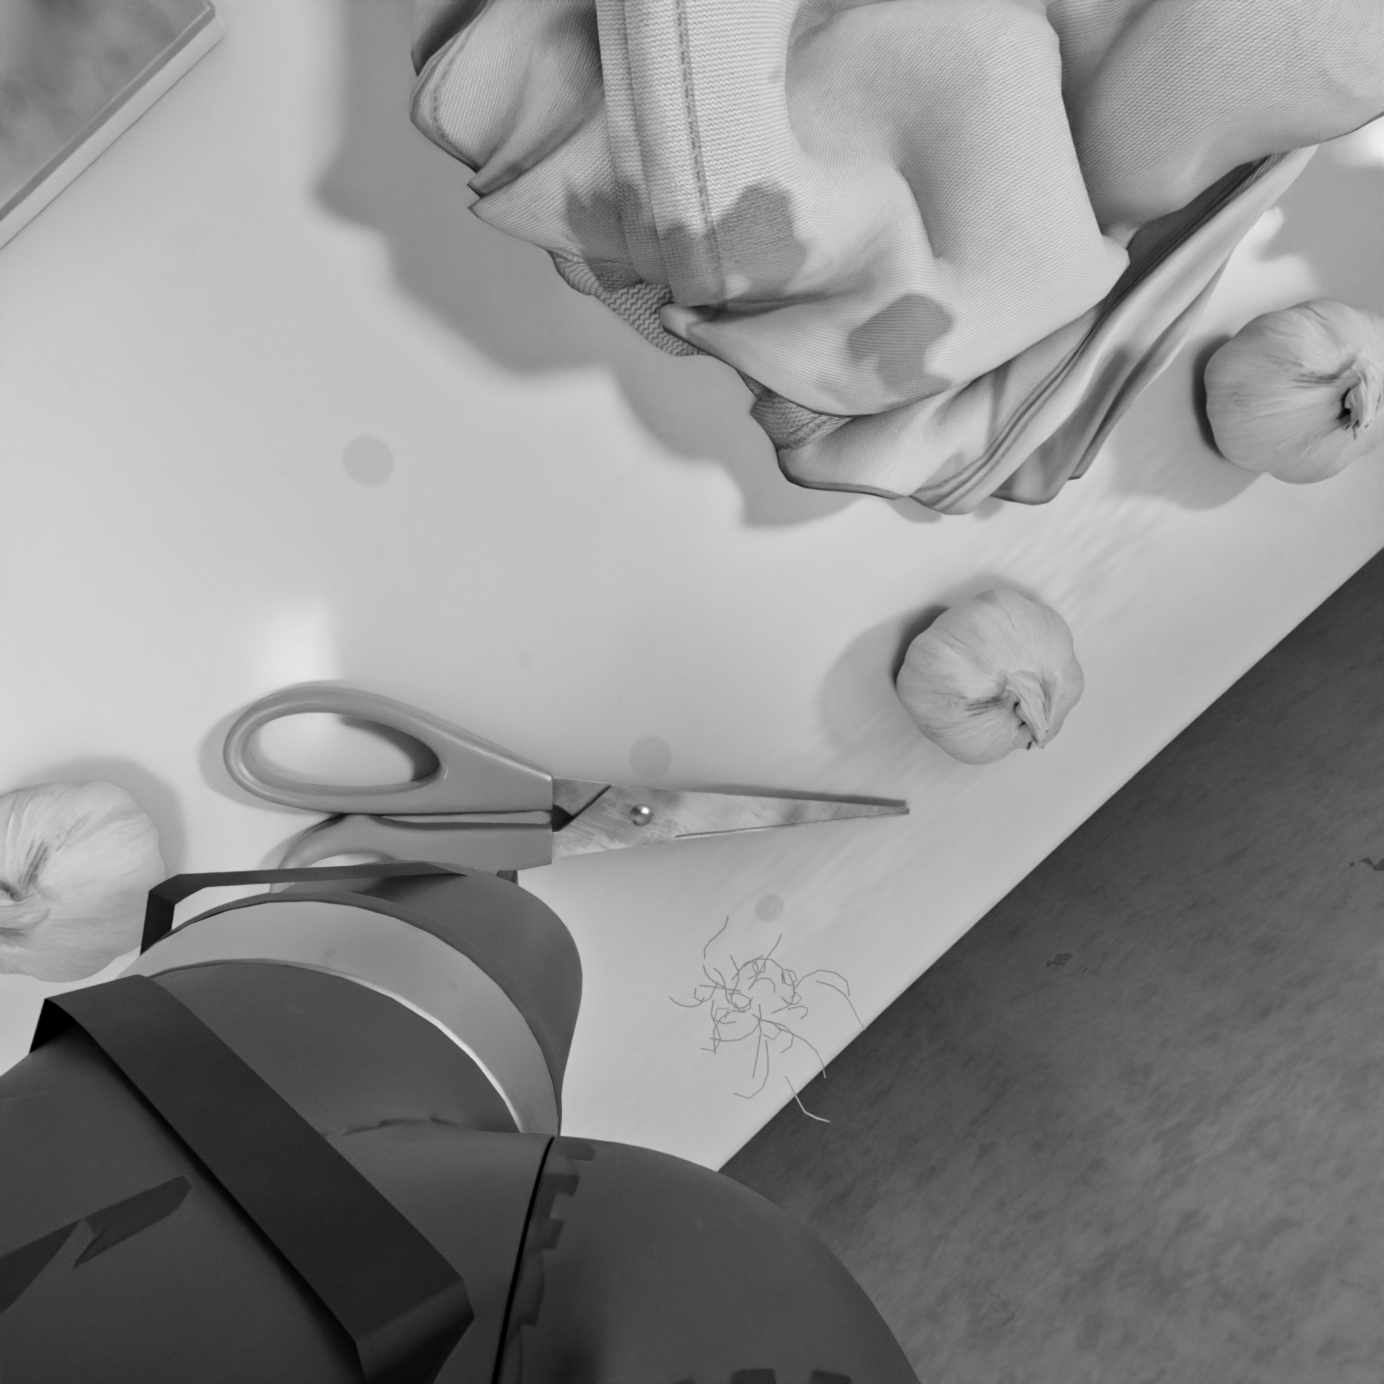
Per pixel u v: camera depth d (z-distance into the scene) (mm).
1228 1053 365
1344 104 250
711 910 342
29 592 294
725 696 331
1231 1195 328
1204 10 246
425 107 254
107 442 291
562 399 308
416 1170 114
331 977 149
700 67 229
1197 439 341
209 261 287
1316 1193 312
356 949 157
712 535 321
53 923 270
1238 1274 310
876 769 343
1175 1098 367
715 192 241
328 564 305
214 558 300
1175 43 250
